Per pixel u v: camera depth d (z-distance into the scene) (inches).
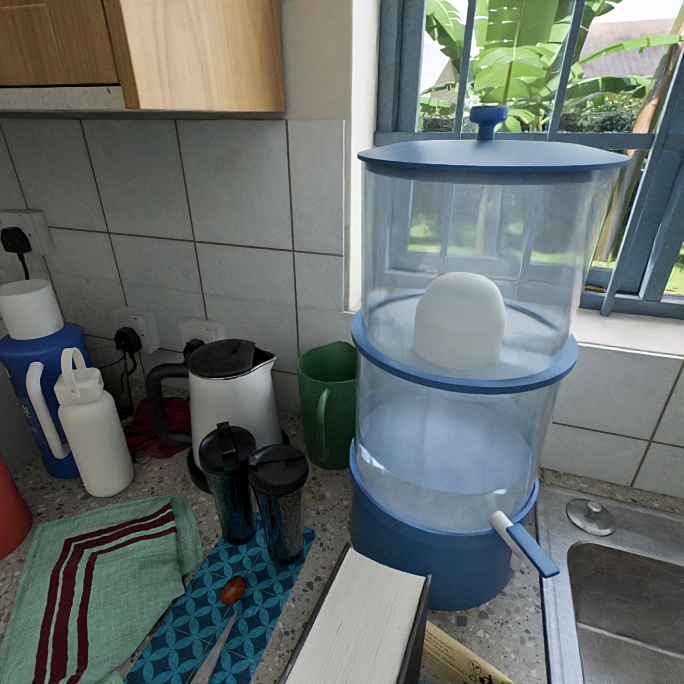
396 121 29.99
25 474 29.63
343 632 11.74
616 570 25.04
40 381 25.68
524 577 22.95
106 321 38.09
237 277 31.44
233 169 27.84
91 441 25.42
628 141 24.80
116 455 26.83
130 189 31.14
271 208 28.16
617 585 25.39
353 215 27.50
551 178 12.51
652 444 26.72
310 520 26.17
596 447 28.03
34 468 30.13
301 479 20.59
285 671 10.84
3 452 30.78
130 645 19.86
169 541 24.26
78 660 19.37
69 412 24.60
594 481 28.95
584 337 26.21
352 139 25.13
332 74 23.80
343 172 25.67
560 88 24.38
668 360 24.29
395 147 15.29
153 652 19.72
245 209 28.81
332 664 11.08
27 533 25.15
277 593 22.11
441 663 18.24
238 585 21.57
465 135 27.33
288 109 25.39
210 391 25.32
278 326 32.16
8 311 24.37
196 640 20.16
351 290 29.62
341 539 24.99
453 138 27.20
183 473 29.64
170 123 27.88
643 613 25.52
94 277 36.20
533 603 21.73
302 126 25.24
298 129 25.39
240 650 19.78
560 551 24.21
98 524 25.86
